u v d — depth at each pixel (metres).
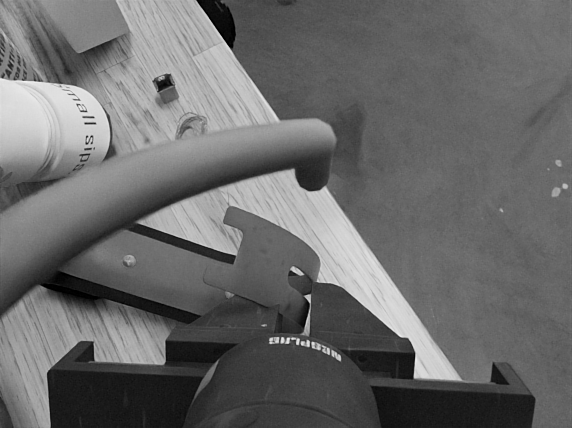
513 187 1.311
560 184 1.308
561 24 1.499
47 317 0.323
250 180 0.352
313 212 0.341
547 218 1.275
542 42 1.478
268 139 0.063
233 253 0.332
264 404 0.113
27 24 0.415
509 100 1.409
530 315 1.187
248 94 0.379
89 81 0.391
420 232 1.277
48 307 0.325
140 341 0.314
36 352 0.315
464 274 1.231
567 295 1.201
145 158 0.051
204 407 0.122
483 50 1.477
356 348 0.160
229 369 0.134
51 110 0.288
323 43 1.515
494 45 1.482
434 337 1.179
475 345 1.168
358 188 1.331
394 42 1.504
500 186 1.314
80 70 0.395
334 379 0.129
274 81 1.472
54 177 0.310
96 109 0.325
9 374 0.310
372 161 1.359
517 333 1.174
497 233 1.266
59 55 0.402
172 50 0.398
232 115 0.373
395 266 1.247
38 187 0.358
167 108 0.378
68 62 0.398
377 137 1.386
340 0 1.574
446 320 1.192
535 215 1.279
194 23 0.407
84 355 0.166
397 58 1.481
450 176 1.331
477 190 1.312
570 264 1.228
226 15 1.474
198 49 0.397
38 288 0.330
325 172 0.091
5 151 0.251
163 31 0.406
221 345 0.161
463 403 0.149
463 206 1.298
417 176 1.336
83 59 0.399
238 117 0.372
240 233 0.338
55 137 0.289
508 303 1.200
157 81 0.369
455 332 1.181
